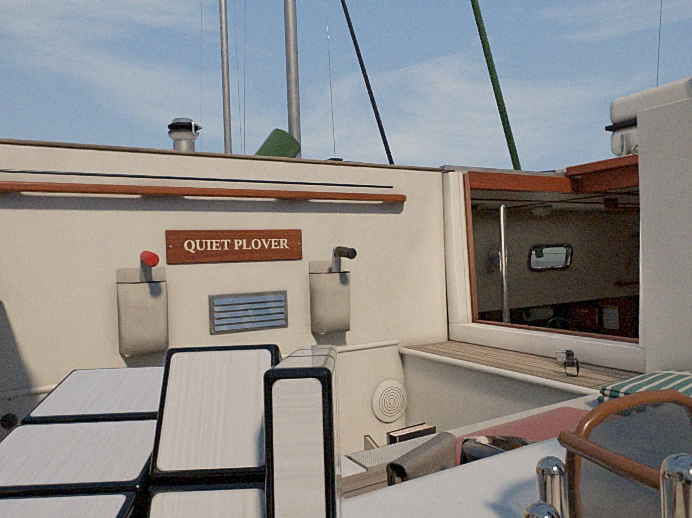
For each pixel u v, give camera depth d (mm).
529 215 3674
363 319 1925
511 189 2261
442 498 199
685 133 1209
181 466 78
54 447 87
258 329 1726
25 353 1404
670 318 1251
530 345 1771
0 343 1377
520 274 3735
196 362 86
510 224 3598
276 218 1763
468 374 1702
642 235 1302
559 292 3981
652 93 2367
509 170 2284
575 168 2407
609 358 1526
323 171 1853
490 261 3564
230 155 1683
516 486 207
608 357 1528
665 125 1247
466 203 2132
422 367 1907
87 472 80
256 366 86
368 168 1946
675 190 1232
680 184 1222
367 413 1927
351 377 1896
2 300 1381
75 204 1468
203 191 1592
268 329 1743
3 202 1385
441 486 210
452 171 2140
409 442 979
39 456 84
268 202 1750
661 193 1260
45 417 96
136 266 1544
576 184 2471
